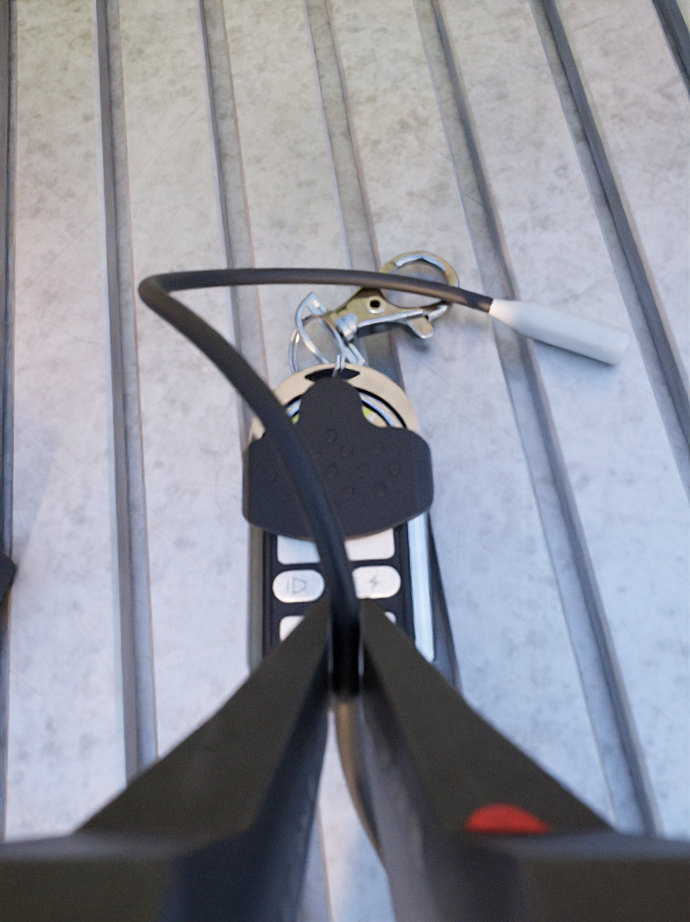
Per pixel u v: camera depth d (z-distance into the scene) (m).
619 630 0.190
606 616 0.191
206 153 0.256
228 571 0.205
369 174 0.246
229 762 0.077
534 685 0.187
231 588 0.203
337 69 0.279
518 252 0.230
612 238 0.243
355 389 0.197
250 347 0.242
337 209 0.243
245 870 0.066
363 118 0.254
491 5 0.266
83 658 0.200
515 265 0.229
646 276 0.225
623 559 0.196
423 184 0.243
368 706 0.105
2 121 0.279
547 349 0.218
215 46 0.289
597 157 0.249
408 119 0.252
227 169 0.268
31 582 0.209
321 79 0.278
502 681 0.188
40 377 0.232
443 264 0.225
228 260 0.246
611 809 0.176
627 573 0.194
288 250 0.239
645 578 0.193
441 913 0.069
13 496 0.219
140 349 0.232
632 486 0.202
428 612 0.181
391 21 0.268
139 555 0.221
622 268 0.239
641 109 0.244
